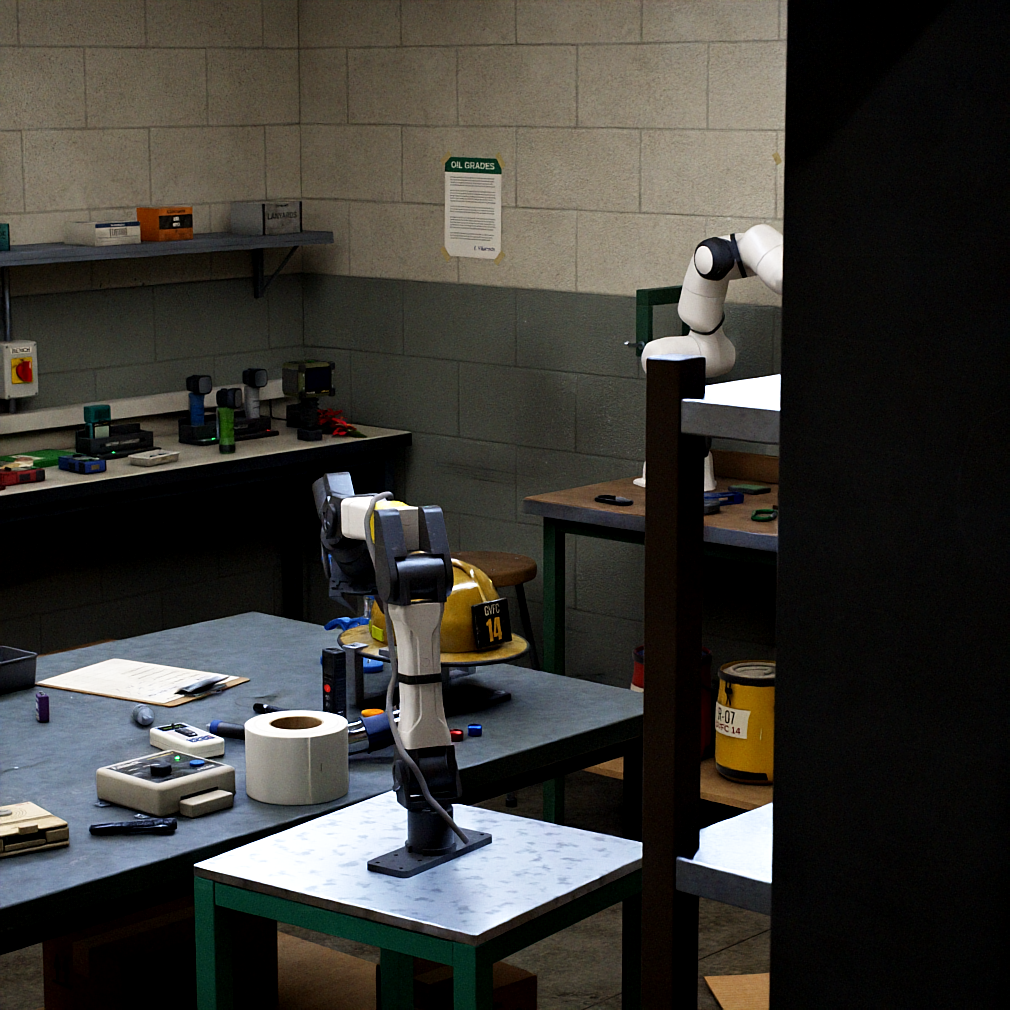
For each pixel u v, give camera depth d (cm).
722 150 631.6
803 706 146.0
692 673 200.6
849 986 146.5
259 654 459.4
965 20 132.5
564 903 317.8
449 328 704.8
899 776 142.0
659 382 196.1
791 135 141.1
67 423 675.3
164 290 703.6
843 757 144.5
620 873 328.2
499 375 694.3
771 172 622.3
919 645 139.9
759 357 632.5
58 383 679.3
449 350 705.9
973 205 133.7
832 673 144.2
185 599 723.3
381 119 711.9
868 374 139.8
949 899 140.8
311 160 733.5
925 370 137.2
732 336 637.4
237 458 664.5
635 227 654.2
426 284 708.6
